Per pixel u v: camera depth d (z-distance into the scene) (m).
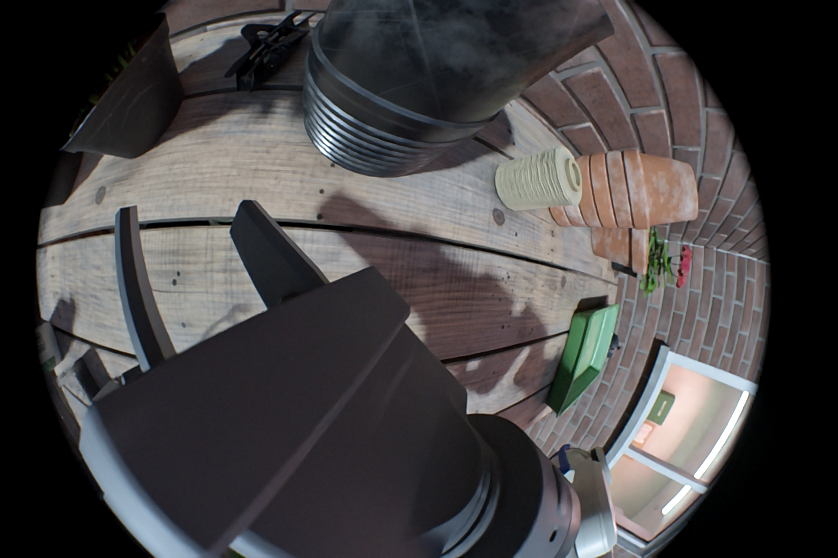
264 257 0.070
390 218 0.166
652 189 0.099
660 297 0.462
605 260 0.418
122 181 0.051
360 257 0.162
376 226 0.163
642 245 0.216
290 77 0.104
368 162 0.130
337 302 0.052
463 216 0.193
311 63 0.059
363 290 0.065
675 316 0.373
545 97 0.176
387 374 0.052
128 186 0.058
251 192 0.120
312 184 0.137
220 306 0.124
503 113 0.195
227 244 0.120
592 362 0.498
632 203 0.129
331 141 0.111
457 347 0.218
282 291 0.071
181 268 0.104
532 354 0.292
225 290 0.124
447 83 0.055
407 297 0.184
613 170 0.137
